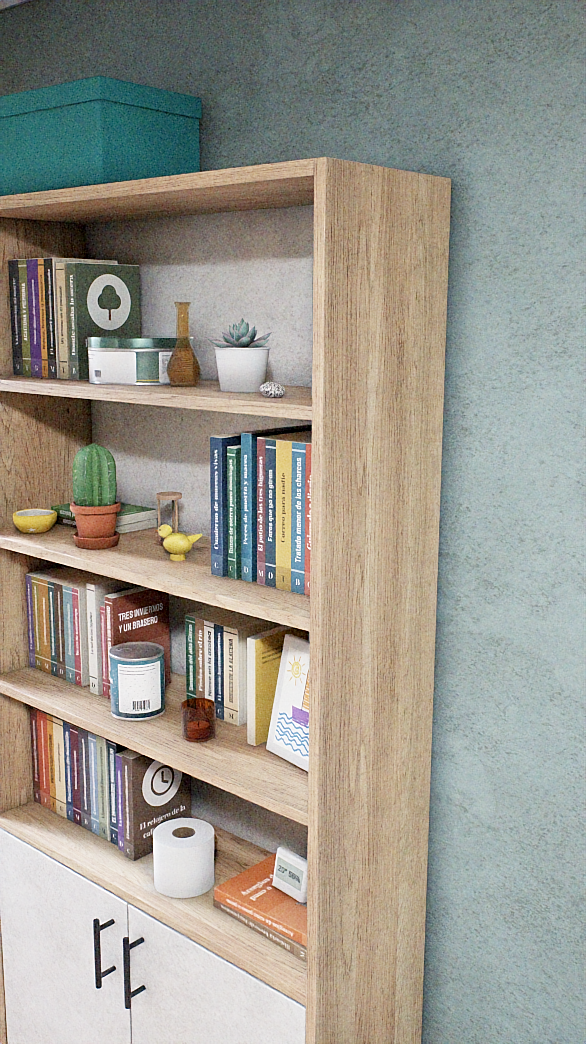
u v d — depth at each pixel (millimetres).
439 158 1567
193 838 1867
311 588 1457
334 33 1662
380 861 1655
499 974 1715
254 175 1416
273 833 2006
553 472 1516
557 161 1442
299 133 1739
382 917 1683
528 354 1515
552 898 1624
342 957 1613
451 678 1693
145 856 1997
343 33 1650
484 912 1717
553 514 1526
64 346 1914
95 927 1880
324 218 1347
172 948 1805
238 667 1836
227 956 1709
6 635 2116
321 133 1708
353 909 1617
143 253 2013
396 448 1533
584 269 1439
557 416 1499
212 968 1737
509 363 1538
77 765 2087
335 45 1664
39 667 2137
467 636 1660
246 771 1676
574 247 1444
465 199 1547
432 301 1549
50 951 2082
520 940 1677
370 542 1517
